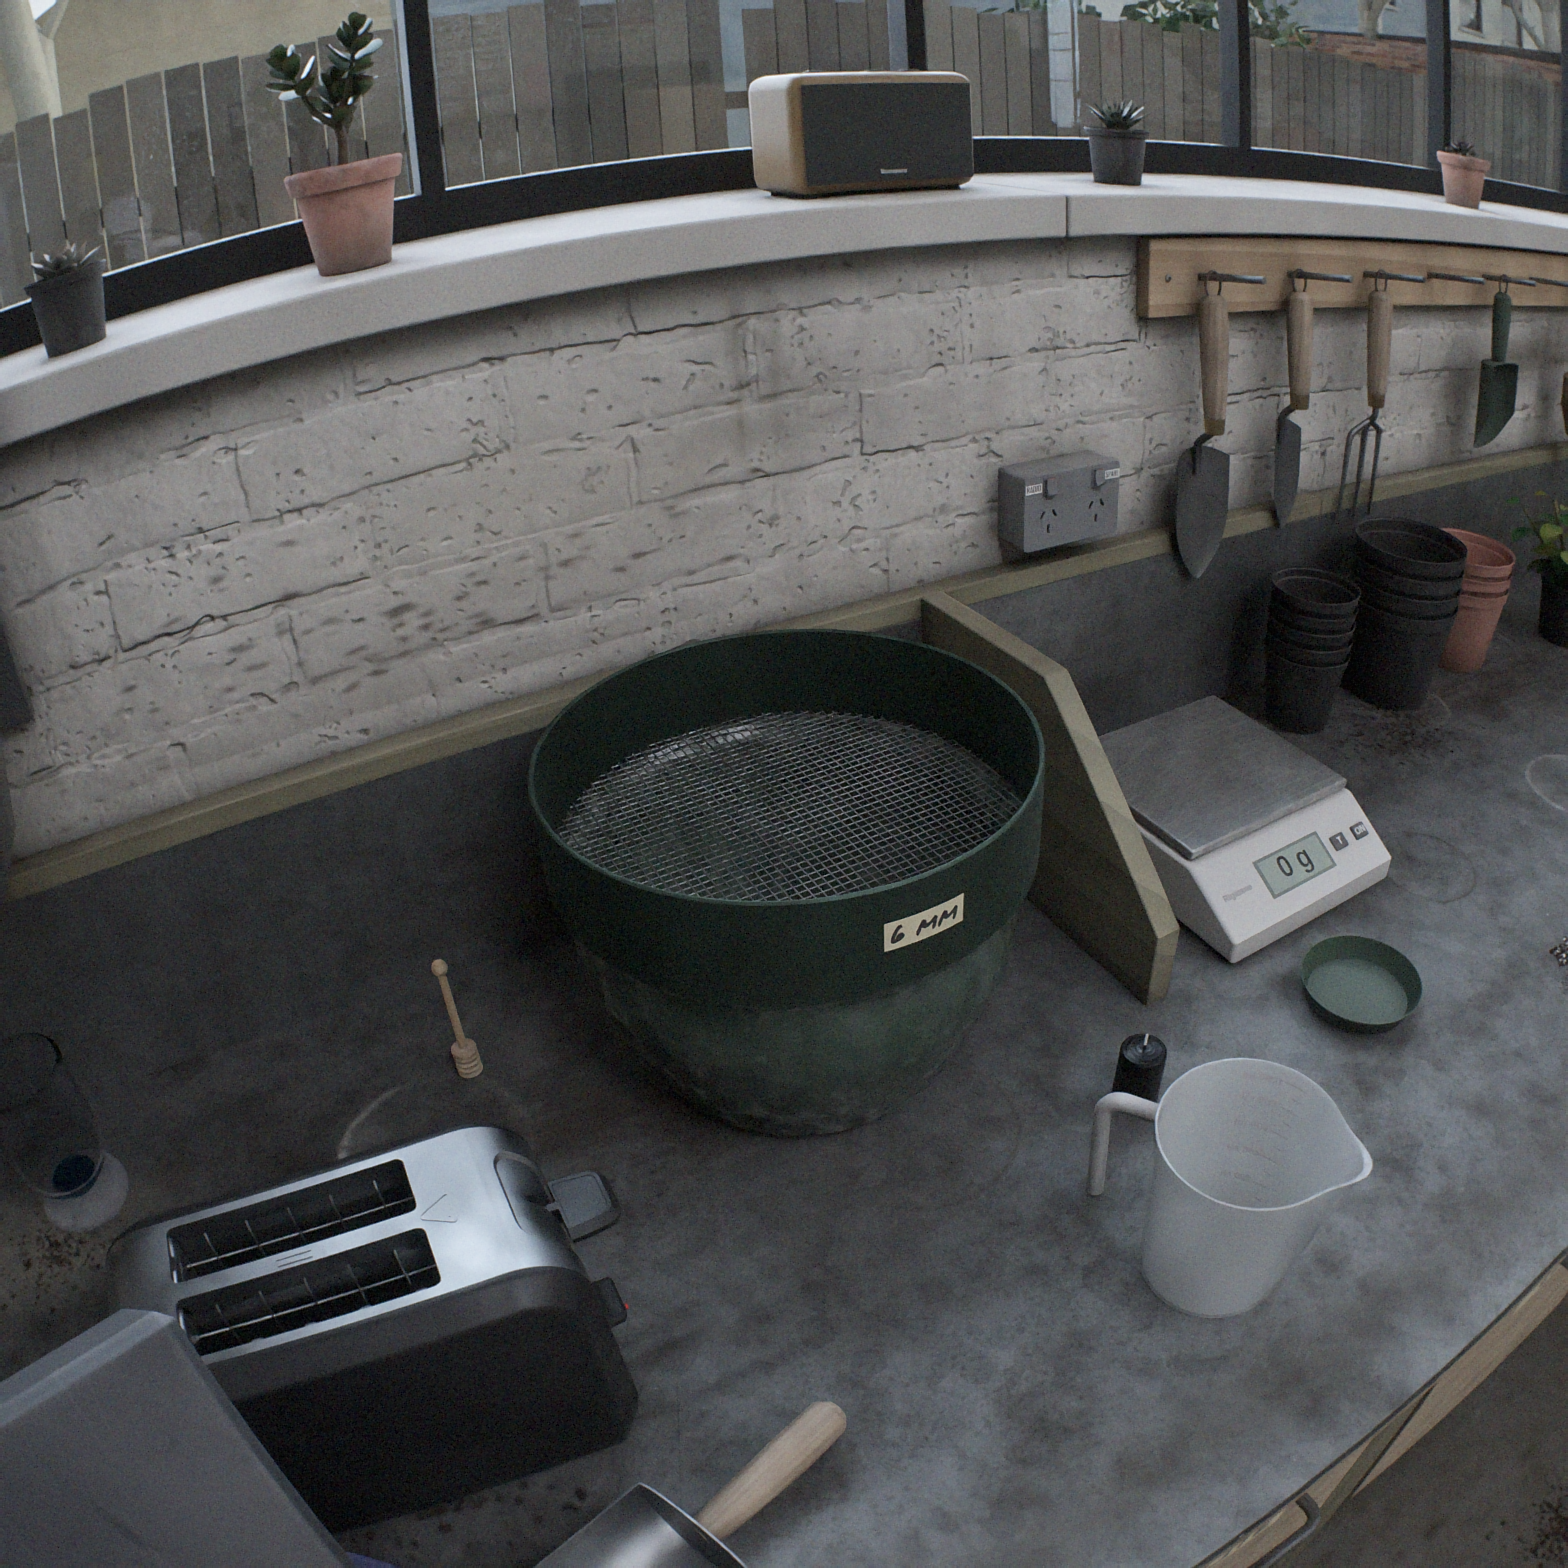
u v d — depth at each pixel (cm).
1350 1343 64.4
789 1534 58.2
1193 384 112.5
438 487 83.7
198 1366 9.1
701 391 89.9
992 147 111.9
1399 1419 82.2
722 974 68.8
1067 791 94.2
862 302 92.2
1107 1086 85.8
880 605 104.6
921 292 94.1
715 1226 77.6
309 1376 49.7
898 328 94.9
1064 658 117.4
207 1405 8.9
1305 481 127.2
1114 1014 92.0
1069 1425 62.8
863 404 97.0
